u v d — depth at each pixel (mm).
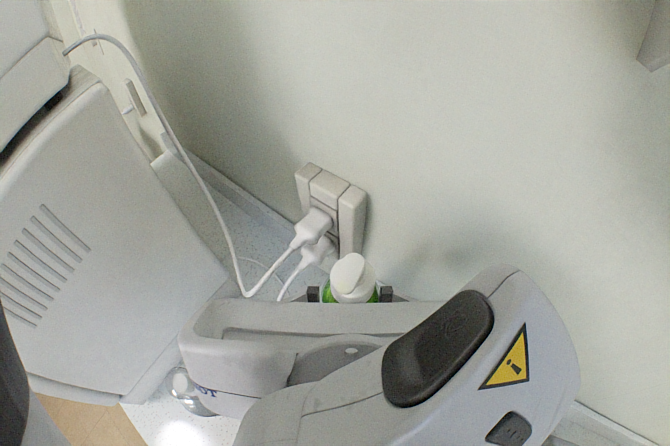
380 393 54
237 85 239
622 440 166
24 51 51
